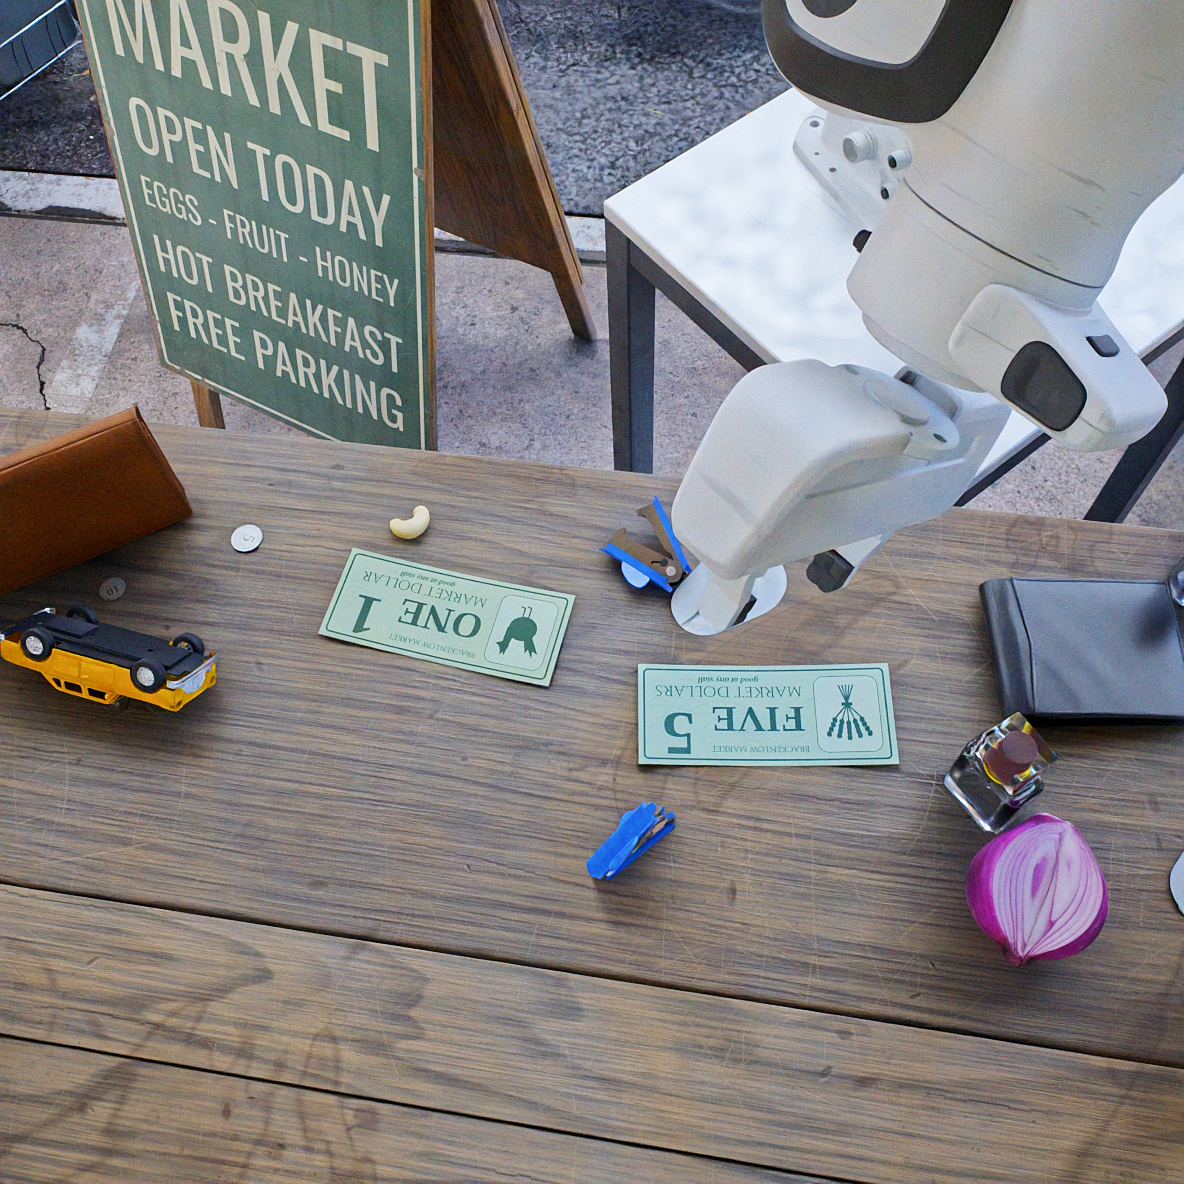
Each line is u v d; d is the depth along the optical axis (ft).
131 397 6.689
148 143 5.035
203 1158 2.037
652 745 2.339
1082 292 1.411
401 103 4.243
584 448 6.372
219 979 2.174
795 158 3.213
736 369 6.572
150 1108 2.079
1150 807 2.243
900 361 2.873
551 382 6.593
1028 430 2.761
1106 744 2.305
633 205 3.161
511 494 2.646
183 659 2.369
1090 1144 1.977
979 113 1.354
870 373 1.695
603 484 2.646
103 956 2.204
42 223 7.373
